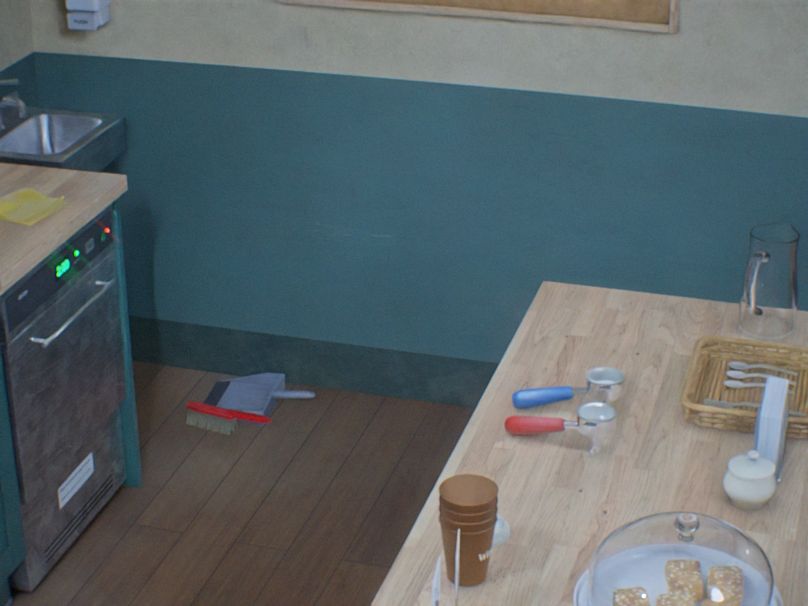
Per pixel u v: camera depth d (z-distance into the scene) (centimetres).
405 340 492.2
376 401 498.9
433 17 449.2
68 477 415.5
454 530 247.6
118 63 482.3
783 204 441.9
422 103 460.3
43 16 483.0
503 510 273.0
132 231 504.1
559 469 284.9
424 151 466.0
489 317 481.2
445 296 482.5
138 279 510.5
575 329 335.1
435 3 445.8
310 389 506.0
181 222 497.9
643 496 276.5
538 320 339.0
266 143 479.1
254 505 445.2
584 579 238.2
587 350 326.5
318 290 493.8
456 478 252.3
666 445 292.0
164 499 447.7
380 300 489.2
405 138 466.0
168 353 518.4
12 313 372.7
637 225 456.6
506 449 291.3
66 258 396.0
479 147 460.8
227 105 477.7
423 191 471.0
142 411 493.1
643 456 288.6
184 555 422.8
